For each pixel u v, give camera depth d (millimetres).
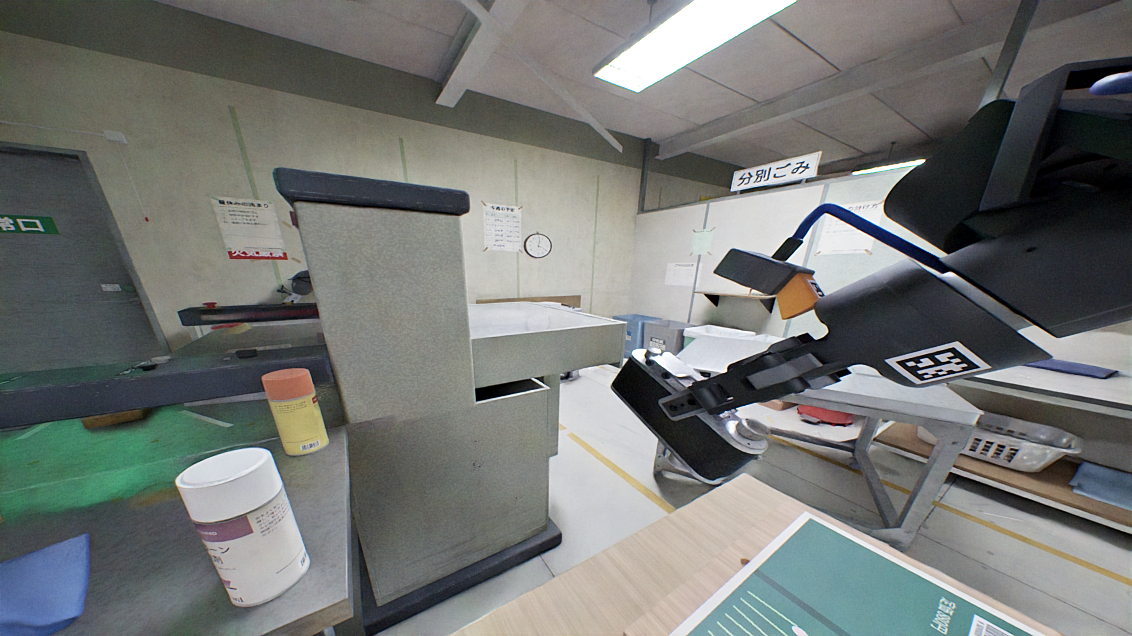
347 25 1858
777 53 2059
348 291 639
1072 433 1500
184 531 424
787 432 1896
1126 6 1477
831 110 2796
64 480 520
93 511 456
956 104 2670
